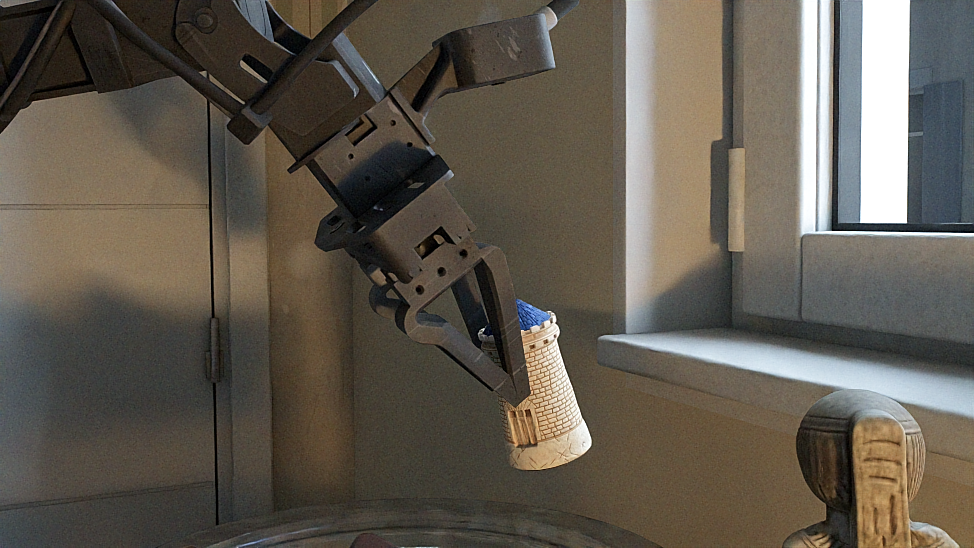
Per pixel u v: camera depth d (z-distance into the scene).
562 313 0.864
